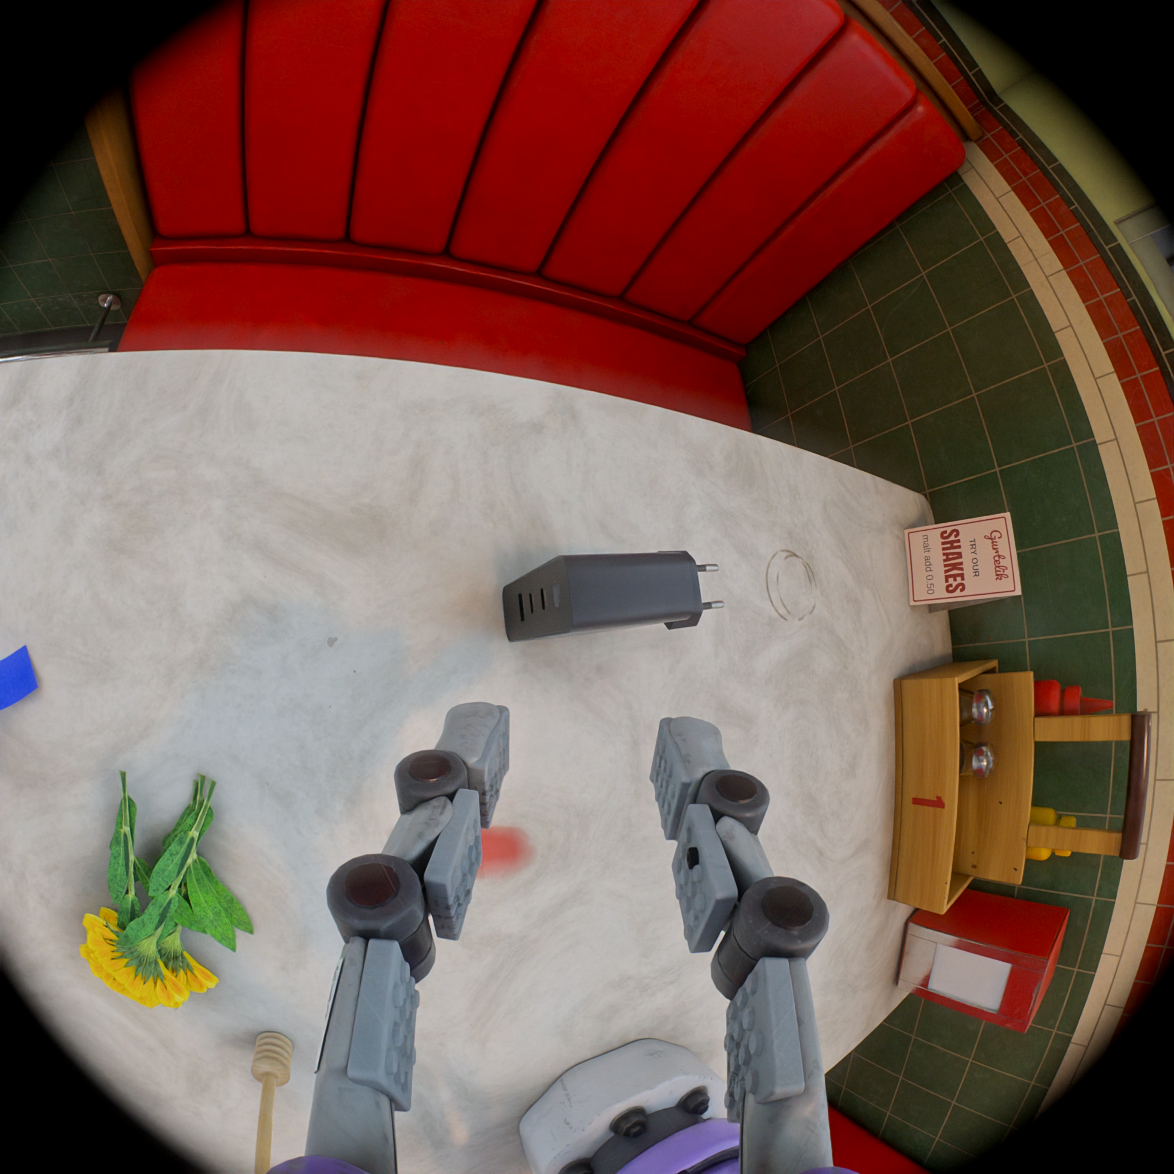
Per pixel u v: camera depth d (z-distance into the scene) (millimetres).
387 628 212
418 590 222
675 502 303
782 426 763
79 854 119
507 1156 170
